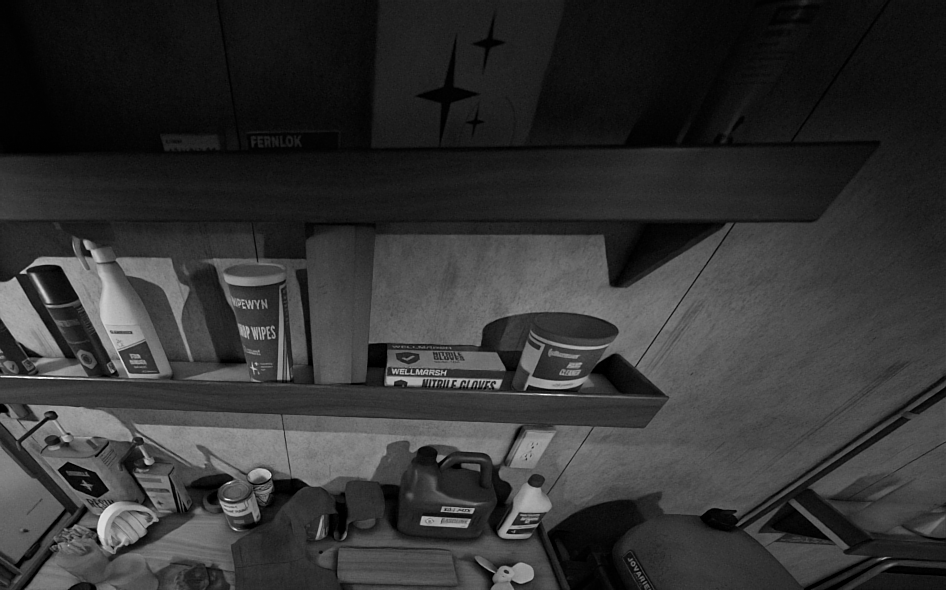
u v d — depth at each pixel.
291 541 0.963
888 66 0.429
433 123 0.432
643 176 0.391
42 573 0.933
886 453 0.842
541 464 0.962
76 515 1.059
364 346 0.635
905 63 0.427
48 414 0.832
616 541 1.022
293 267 0.650
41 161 0.425
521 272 0.625
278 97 0.492
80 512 1.072
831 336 0.660
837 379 0.720
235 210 0.445
